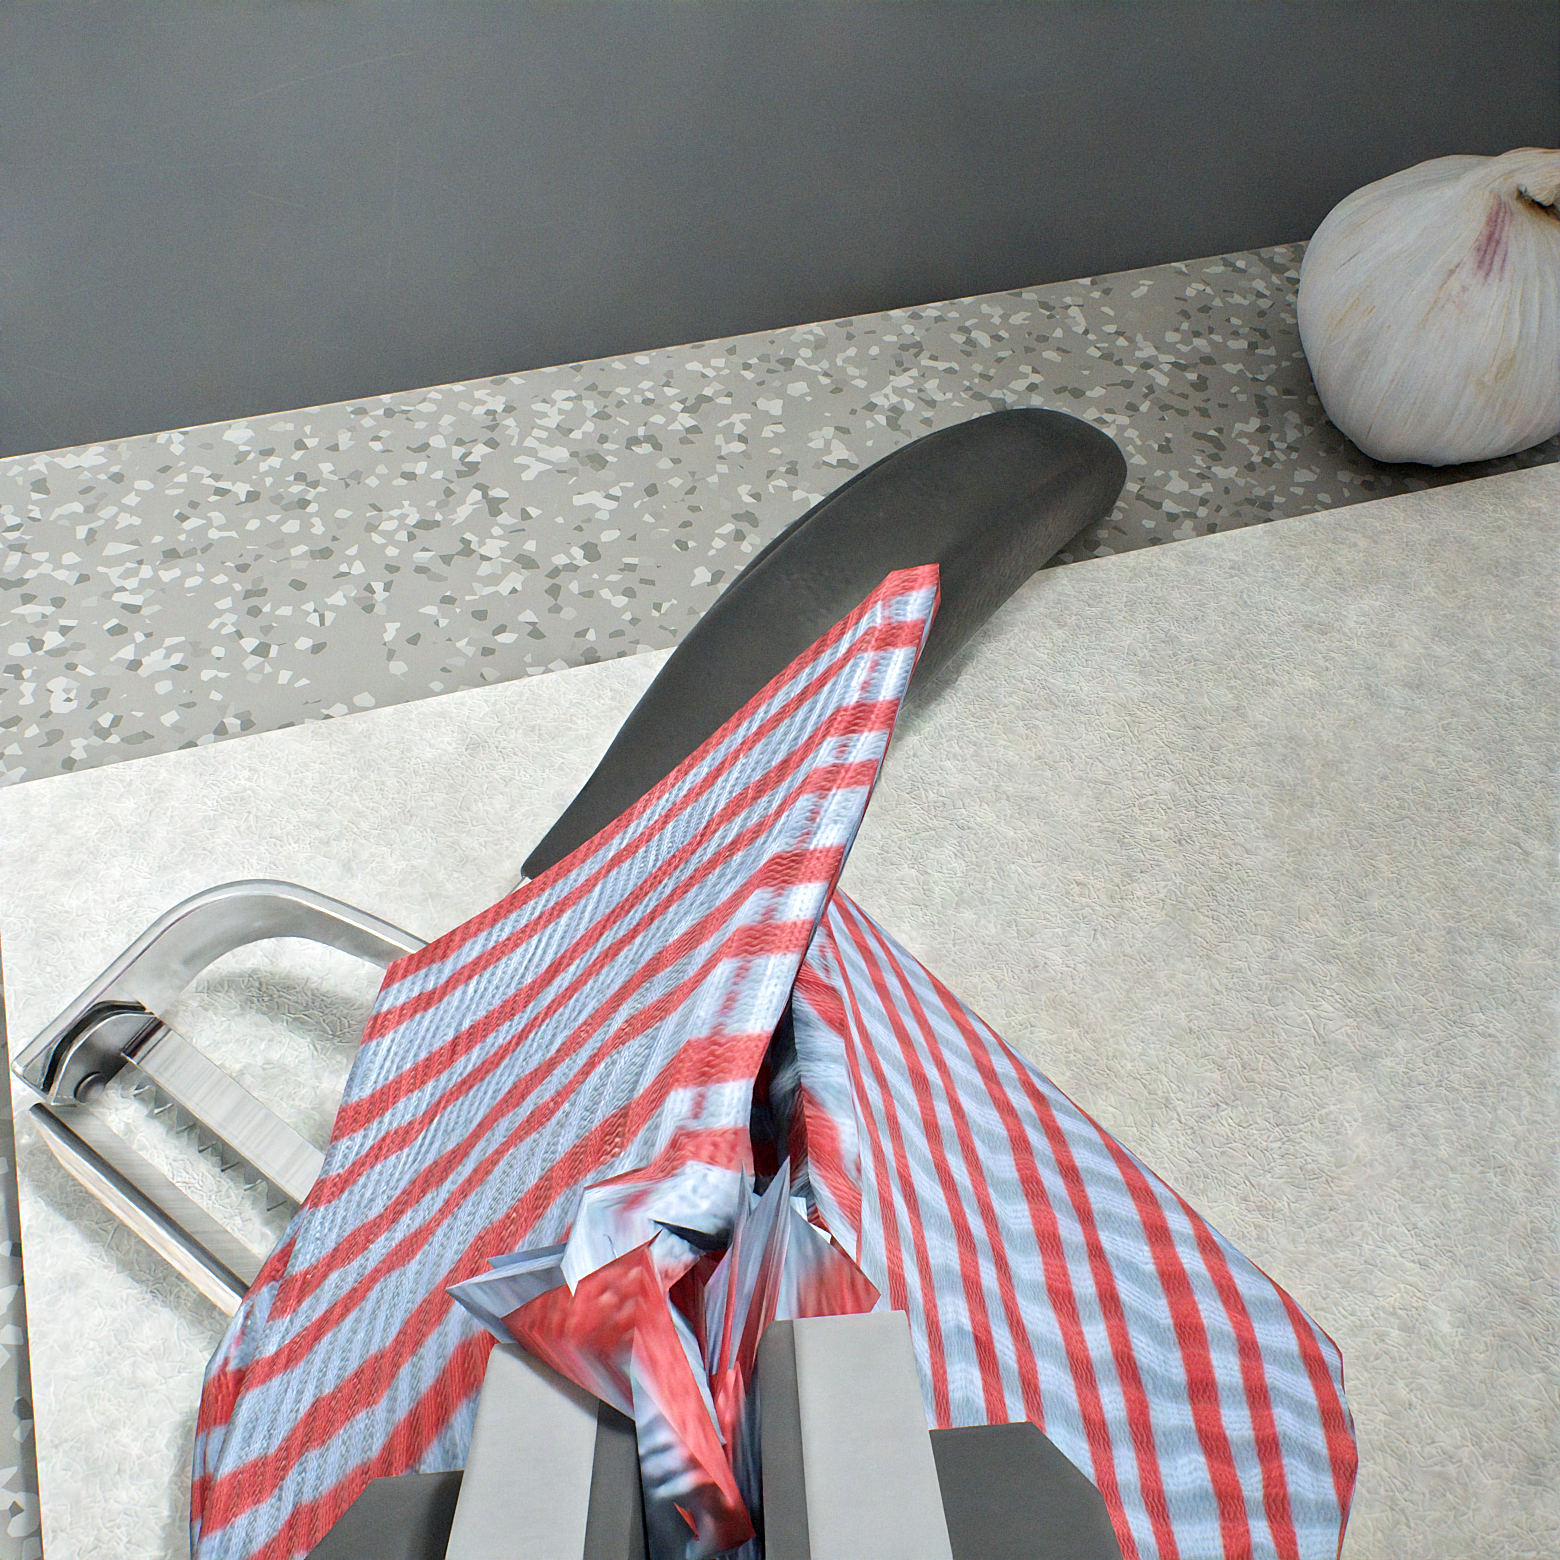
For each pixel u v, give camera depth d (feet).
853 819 0.367
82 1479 0.535
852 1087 0.355
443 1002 0.530
